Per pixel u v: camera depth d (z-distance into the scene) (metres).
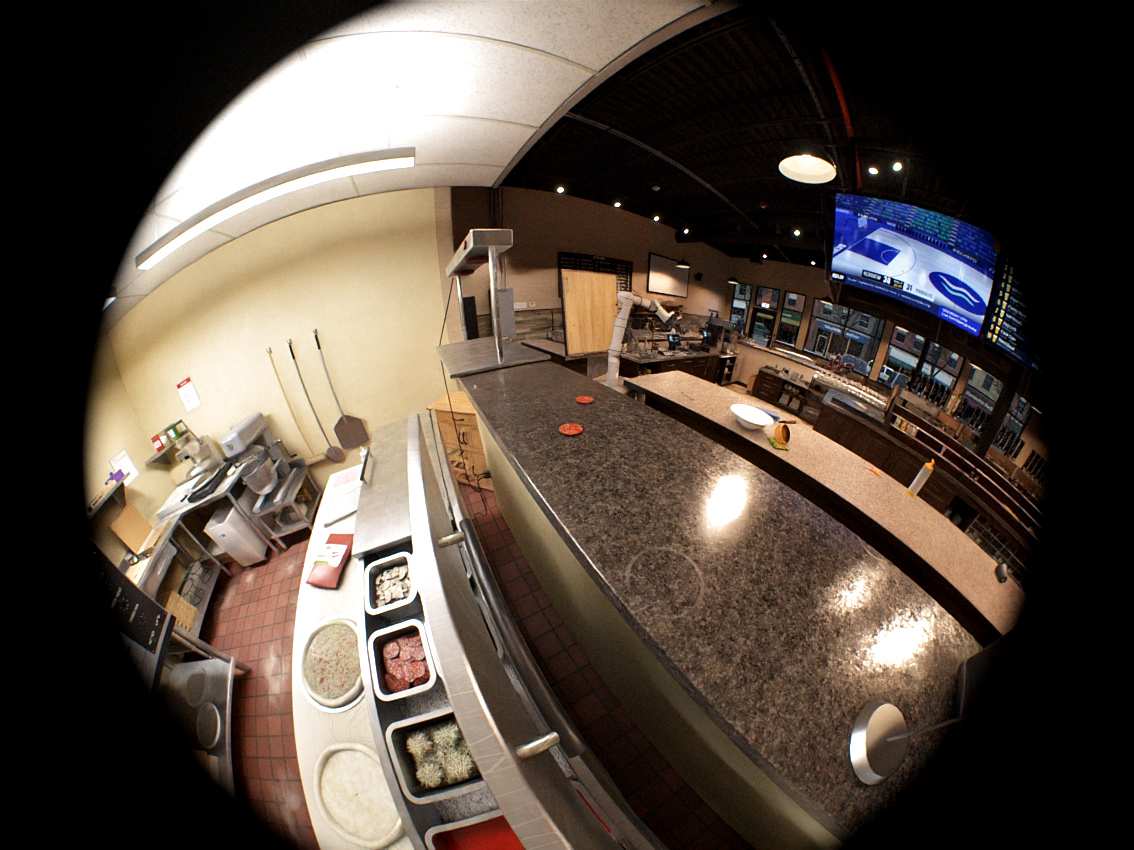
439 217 1.493
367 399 1.975
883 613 0.110
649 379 1.924
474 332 4.242
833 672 0.093
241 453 1.007
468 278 4.137
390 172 0.884
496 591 0.207
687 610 0.179
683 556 0.227
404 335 1.907
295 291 1.126
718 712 0.105
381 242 1.361
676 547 0.237
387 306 1.689
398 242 1.441
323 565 0.628
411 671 0.369
